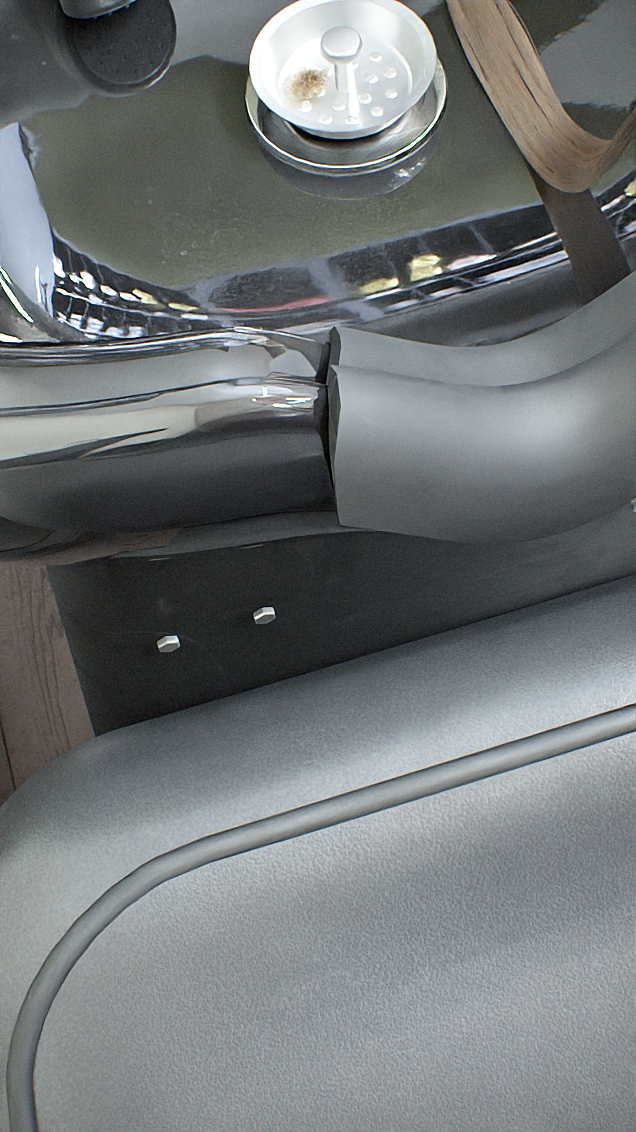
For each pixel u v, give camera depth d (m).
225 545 0.539
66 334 0.678
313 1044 0.517
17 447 0.450
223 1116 0.511
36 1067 0.493
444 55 0.743
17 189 0.717
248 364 0.471
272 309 0.688
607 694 0.510
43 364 0.475
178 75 0.749
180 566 0.793
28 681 1.375
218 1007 0.504
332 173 0.720
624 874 0.530
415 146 0.721
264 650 0.892
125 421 0.447
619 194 0.698
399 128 0.727
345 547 0.822
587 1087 0.545
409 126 0.724
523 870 0.519
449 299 0.679
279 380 0.452
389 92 0.730
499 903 0.523
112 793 0.510
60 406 0.451
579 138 0.693
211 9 0.763
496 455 0.495
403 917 0.514
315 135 0.729
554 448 0.503
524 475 0.505
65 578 0.791
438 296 0.681
